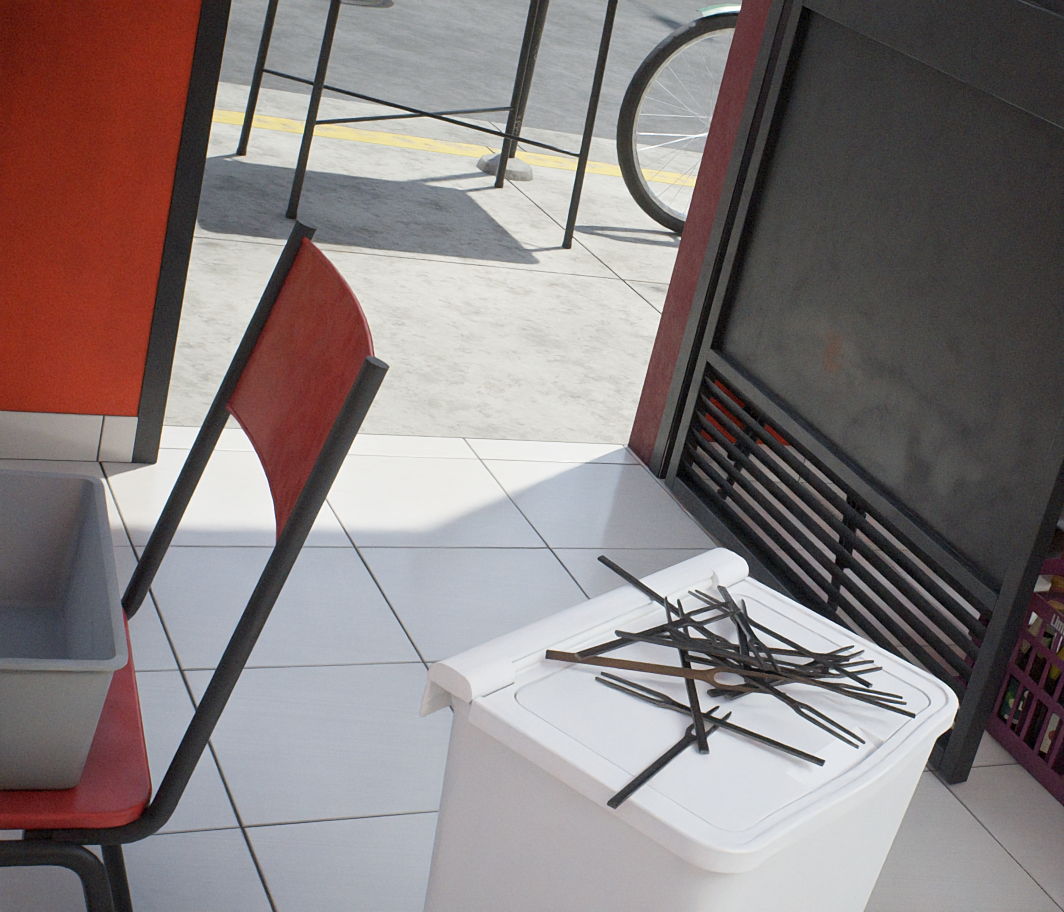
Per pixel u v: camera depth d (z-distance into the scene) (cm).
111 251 264.1
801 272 294.3
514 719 130.6
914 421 265.5
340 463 122.5
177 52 256.6
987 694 246.8
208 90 260.8
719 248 317.4
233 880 192.0
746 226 308.4
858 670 153.3
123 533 257.7
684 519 317.4
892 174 273.6
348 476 296.5
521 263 440.4
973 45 255.1
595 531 302.4
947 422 258.6
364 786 214.8
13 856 122.5
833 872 141.3
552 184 526.0
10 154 251.3
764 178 305.7
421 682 240.9
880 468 272.3
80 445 274.1
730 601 152.8
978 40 254.2
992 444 249.6
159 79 257.0
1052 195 241.4
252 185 441.6
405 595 262.8
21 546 147.1
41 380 267.2
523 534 293.5
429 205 468.0
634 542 302.4
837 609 298.9
